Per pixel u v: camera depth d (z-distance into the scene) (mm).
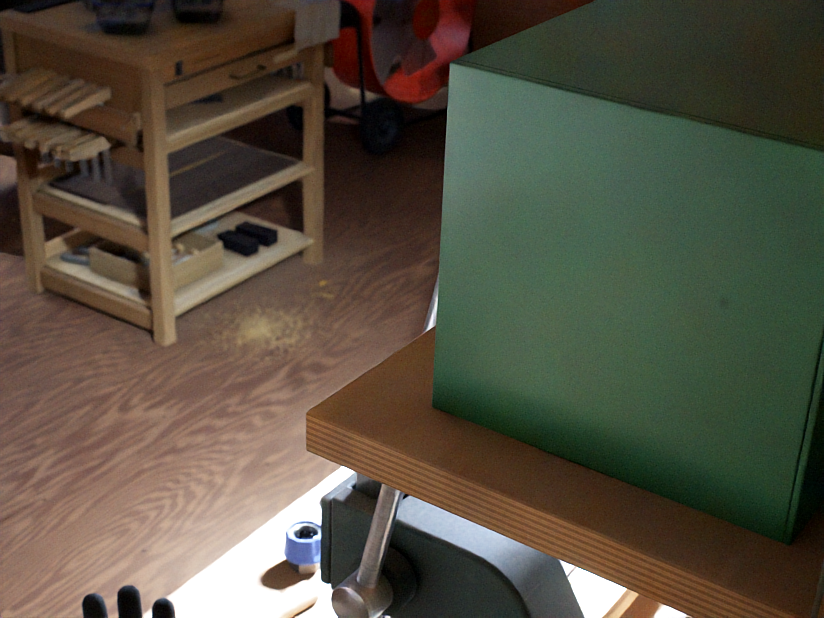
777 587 464
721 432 482
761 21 554
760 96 468
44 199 3719
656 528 491
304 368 3560
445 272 527
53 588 2744
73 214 3671
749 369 466
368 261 4146
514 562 932
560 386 516
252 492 3062
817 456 477
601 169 471
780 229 441
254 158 3975
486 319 524
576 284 494
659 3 573
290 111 5016
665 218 463
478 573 929
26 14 3526
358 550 985
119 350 3607
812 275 440
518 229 500
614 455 513
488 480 513
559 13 5160
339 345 3676
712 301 465
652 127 454
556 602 945
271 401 3409
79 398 3387
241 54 3563
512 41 515
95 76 3422
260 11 3634
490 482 512
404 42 5167
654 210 465
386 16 4969
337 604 945
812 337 448
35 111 3486
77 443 3210
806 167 428
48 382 3449
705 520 496
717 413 480
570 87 469
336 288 3977
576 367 508
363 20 4790
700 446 489
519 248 503
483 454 529
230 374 3518
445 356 543
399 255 4192
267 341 3680
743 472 483
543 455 530
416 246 4255
